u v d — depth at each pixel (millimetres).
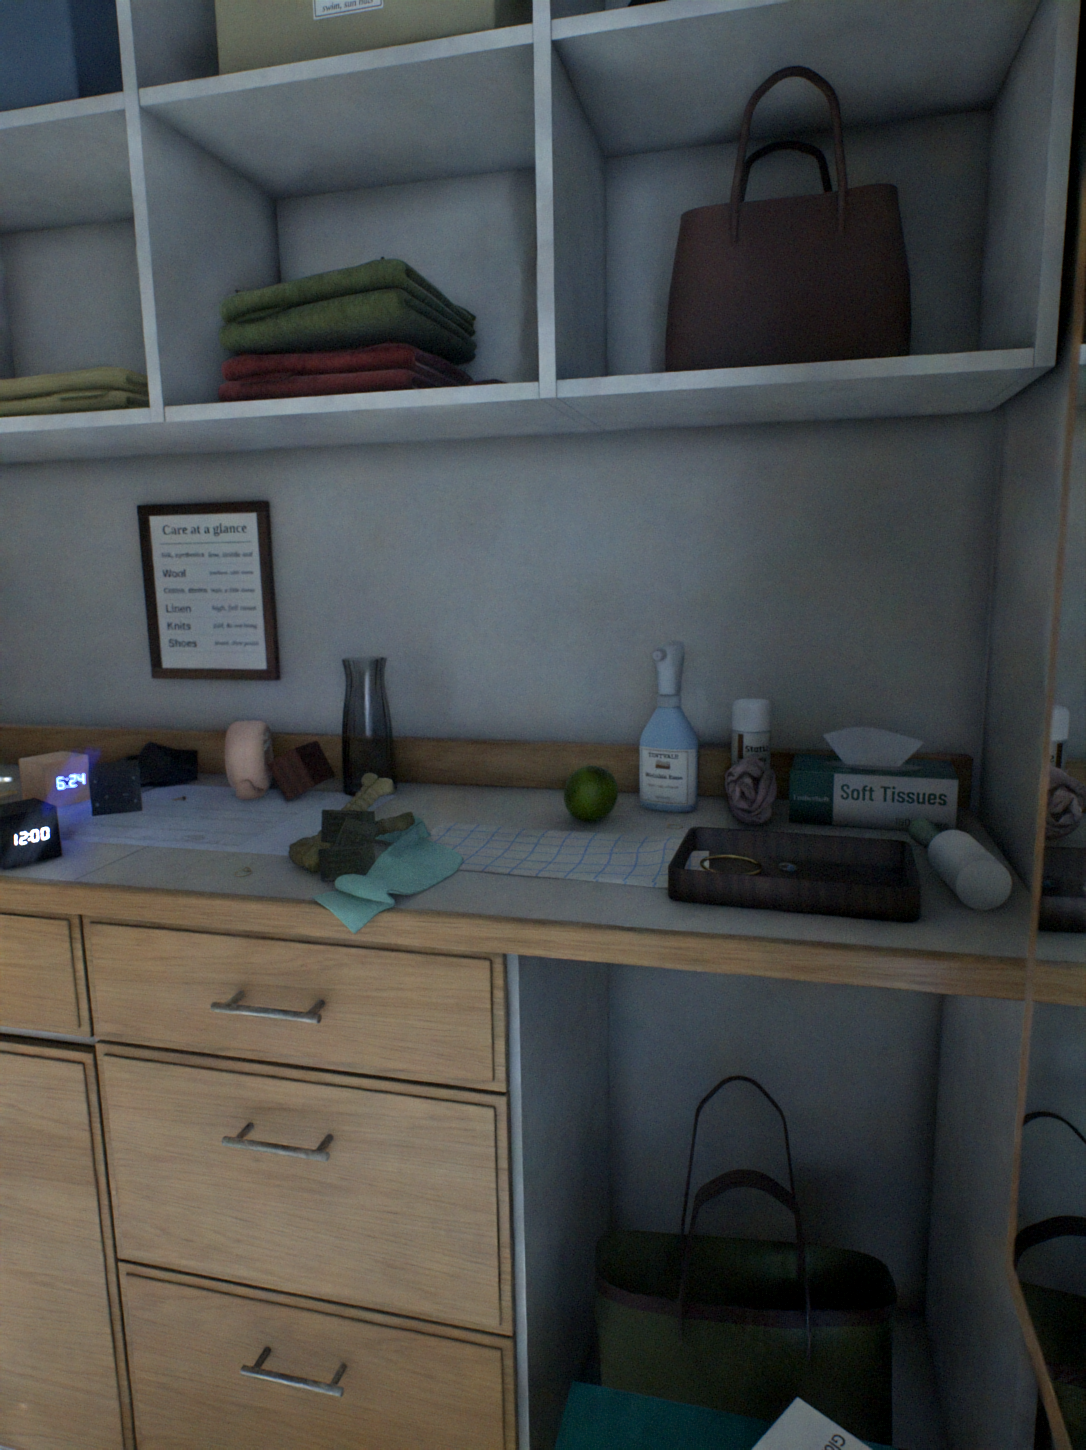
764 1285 1196
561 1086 1160
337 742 1506
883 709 1315
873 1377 1072
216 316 1274
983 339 1175
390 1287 1037
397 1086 997
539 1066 1049
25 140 1199
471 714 1472
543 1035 1064
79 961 1077
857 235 1036
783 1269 1184
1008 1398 922
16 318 1560
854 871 1021
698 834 1094
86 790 1412
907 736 1313
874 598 1294
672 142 1240
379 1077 1005
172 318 1184
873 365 962
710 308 1075
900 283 1043
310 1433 1101
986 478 1235
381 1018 983
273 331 1138
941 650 1283
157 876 1063
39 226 1502
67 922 1068
